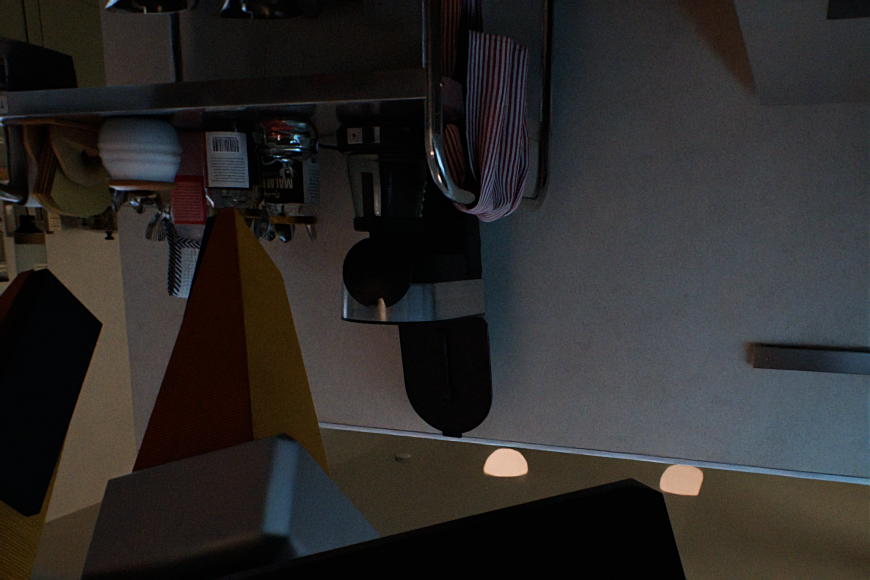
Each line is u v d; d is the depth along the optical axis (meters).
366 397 1.773
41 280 0.104
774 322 1.454
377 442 5.527
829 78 1.140
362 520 0.075
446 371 1.546
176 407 0.076
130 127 1.237
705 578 3.378
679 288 1.500
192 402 0.076
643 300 1.526
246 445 0.065
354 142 1.246
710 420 1.525
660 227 1.491
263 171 1.398
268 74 1.707
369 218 1.203
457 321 1.508
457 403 1.573
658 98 1.452
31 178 1.388
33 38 3.100
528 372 1.632
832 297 1.415
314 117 1.236
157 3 1.558
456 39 1.132
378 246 1.245
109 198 1.444
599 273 1.545
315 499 0.066
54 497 3.976
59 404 0.101
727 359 1.494
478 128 1.136
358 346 1.756
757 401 1.490
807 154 1.387
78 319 0.109
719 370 1.502
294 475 0.064
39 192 1.314
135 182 1.260
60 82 1.438
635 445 1.584
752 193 1.427
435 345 1.546
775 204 1.418
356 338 1.754
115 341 4.258
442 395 1.567
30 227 3.462
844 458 1.457
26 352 0.098
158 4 1.559
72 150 1.334
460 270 1.380
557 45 1.495
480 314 1.454
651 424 1.565
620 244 1.522
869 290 1.393
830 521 4.094
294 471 0.064
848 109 1.353
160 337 1.933
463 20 1.154
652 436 1.569
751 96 1.400
